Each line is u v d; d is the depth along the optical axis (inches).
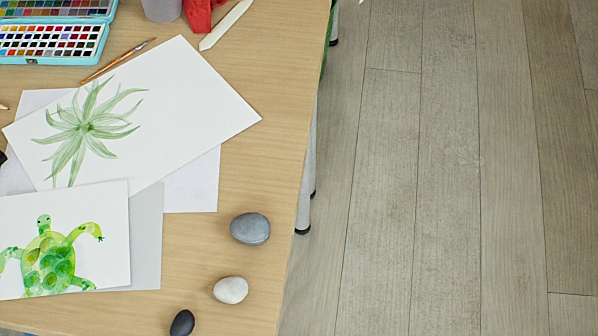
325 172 68.82
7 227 31.54
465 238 64.15
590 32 81.13
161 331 28.60
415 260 62.85
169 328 28.68
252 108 35.91
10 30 39.32
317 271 62.30
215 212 32.15
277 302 29.41
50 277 29.97
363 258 63.04
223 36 39.16
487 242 63.84
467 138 71.25
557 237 63.99
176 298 29.53
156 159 33.91
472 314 59.50
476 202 66.53
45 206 32.22
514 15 82.75
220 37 39.12
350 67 77.35
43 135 34.89
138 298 29.51
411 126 72.23
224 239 31.29
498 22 81.94
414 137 71.36
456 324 58.97
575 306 59.62
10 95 36.73
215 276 30.17
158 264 30.49
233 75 37.32
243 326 28.75
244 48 38.55
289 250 31.07
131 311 29.14
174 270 30.34
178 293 29.67
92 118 35.55
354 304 60.31
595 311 59.23
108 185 32.88
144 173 33.40
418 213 65.87
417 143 70.89
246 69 37.58
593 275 61.43
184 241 31.23
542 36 80.54
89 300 29.43
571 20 82.52
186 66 37.70
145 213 32.06
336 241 64.14
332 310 59.99
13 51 38.19
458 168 68.97
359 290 61.12
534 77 76.46
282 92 36.55
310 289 61.23
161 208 32.22
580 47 79.50
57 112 35.82
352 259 63.00
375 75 76.60
